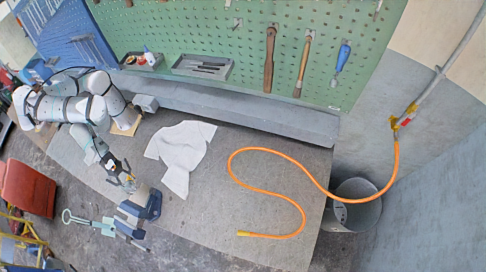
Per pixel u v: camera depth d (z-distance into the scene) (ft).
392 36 1.443
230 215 2.837
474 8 0.636
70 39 2.524
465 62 1.144
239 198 2.946
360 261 4.361
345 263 4.850
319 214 2.800
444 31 1.059
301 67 2.016
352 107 2.481
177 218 2.815
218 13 1.809
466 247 1.354
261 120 2.884
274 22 1.754
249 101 2.978
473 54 1.003
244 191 2.992
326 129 2.745
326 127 2.759
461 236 1.543
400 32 1.360
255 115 2.866
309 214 2.808
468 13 0.727
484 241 1.060
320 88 2.395
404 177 3.731
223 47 2.250
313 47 1.891
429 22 1.091
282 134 3.055
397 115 2.337
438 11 0.941
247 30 1.939
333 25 1.573
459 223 1.685
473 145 1.747
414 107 1.901
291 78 2.409
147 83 3.256
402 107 2.174
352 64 1.893
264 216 2.821
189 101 3.017
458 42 1.039
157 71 3.007
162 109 3.705
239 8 1.703
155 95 3.112
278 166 3.151
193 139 3.385
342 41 1.688
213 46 2.271
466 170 1.833
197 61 2.549
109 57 2.900
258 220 2.798
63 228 5.166
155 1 1.748
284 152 3.251
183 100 3.031
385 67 1.799
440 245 1.923
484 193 1.339
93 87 2.334
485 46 0.822
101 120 2.042
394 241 3.291
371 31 1.457
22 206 3.373
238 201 2.927
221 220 2.806
